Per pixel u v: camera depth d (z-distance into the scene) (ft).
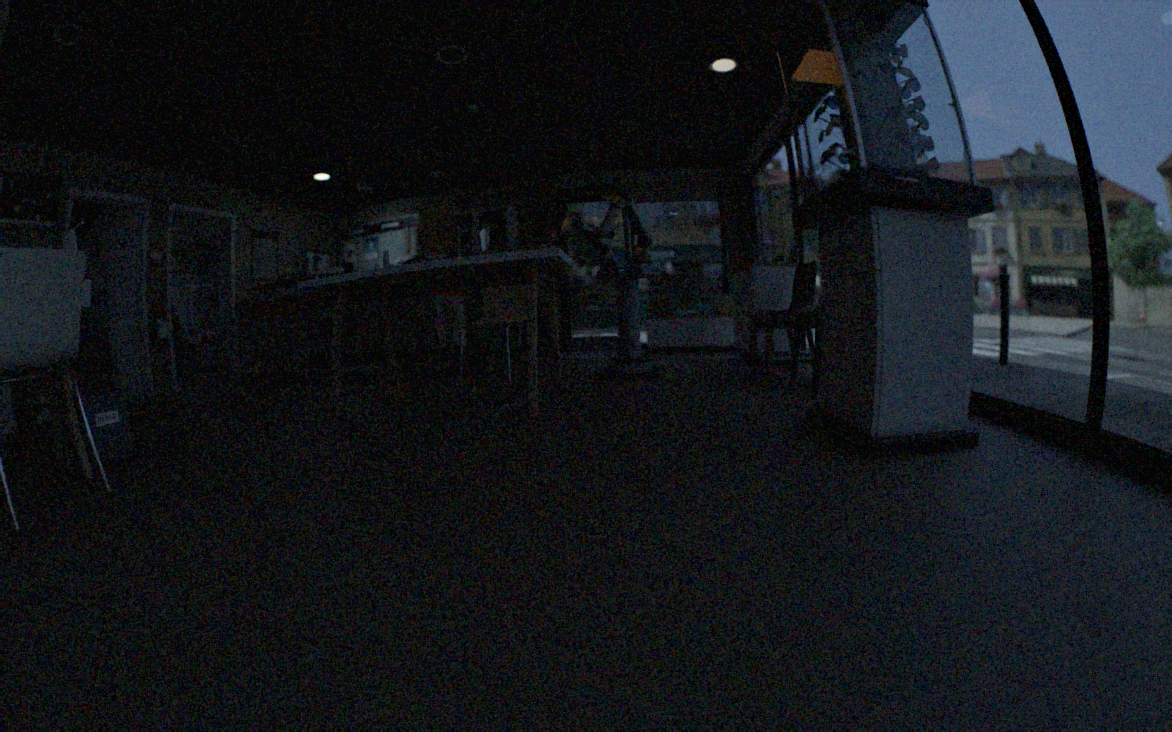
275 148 11.000
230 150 10.101
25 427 4.829
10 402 3.962
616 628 1.714
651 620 1.750
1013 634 0.942
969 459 2.911
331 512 2.946
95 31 2.691
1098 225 1.781
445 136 12.821
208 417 6.637
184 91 6.203
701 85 9.898
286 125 9.745
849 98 3.001
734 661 1.405
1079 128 1.642
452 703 1.264
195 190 11.009
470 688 1.351
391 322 12.239
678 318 15.882
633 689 1.331
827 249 4.380
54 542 1.528
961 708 0.763
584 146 14.649
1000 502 2.029
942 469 2.849
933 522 2.086
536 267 6.463
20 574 0.990
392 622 1.734
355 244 19.757
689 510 2.890
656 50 8.322
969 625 1.139
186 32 4.375
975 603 1.250
